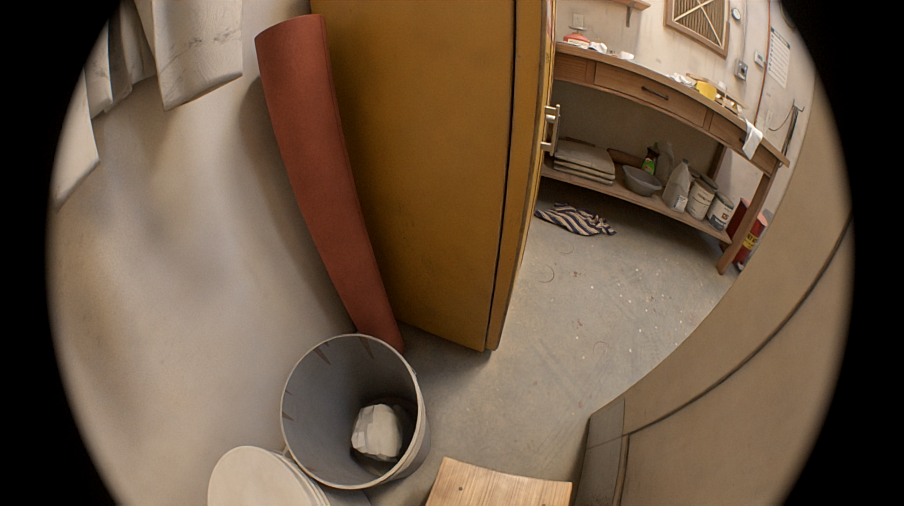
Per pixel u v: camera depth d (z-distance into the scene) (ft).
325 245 1.469
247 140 1.018
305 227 1.656
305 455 1.097
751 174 2.810
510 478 1.093
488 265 1.784
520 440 2.003
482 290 1.984
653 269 3.409
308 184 1.182
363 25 0.984
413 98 1.209
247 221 1.169
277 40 0.669
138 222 0.477
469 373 2.561
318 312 1.963
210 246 0.943
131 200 0.417
